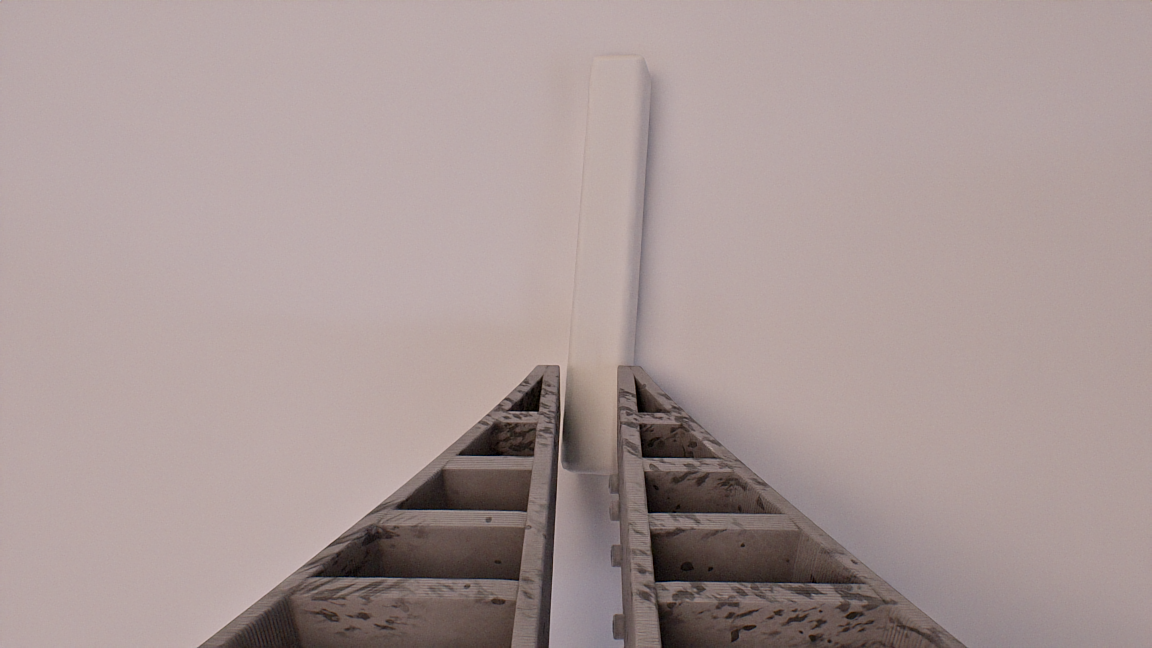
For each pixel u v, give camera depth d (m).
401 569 0.108
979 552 0.137
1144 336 0.138
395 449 0.164
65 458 0.180
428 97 0.178
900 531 0.141
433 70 0.179
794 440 0.147
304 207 0.179
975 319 0.145
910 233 0.150
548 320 0.162
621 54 0.170
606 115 0.156
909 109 0.154
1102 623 0.132
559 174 0.168
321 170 0.180
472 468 0.116
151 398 0.178
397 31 0.183
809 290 0.152
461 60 0.178
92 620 0.171
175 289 0.182
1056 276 0.143
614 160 0.153
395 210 0.174
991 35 0.154
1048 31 0.152
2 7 0.211
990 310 0.144
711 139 0.162
